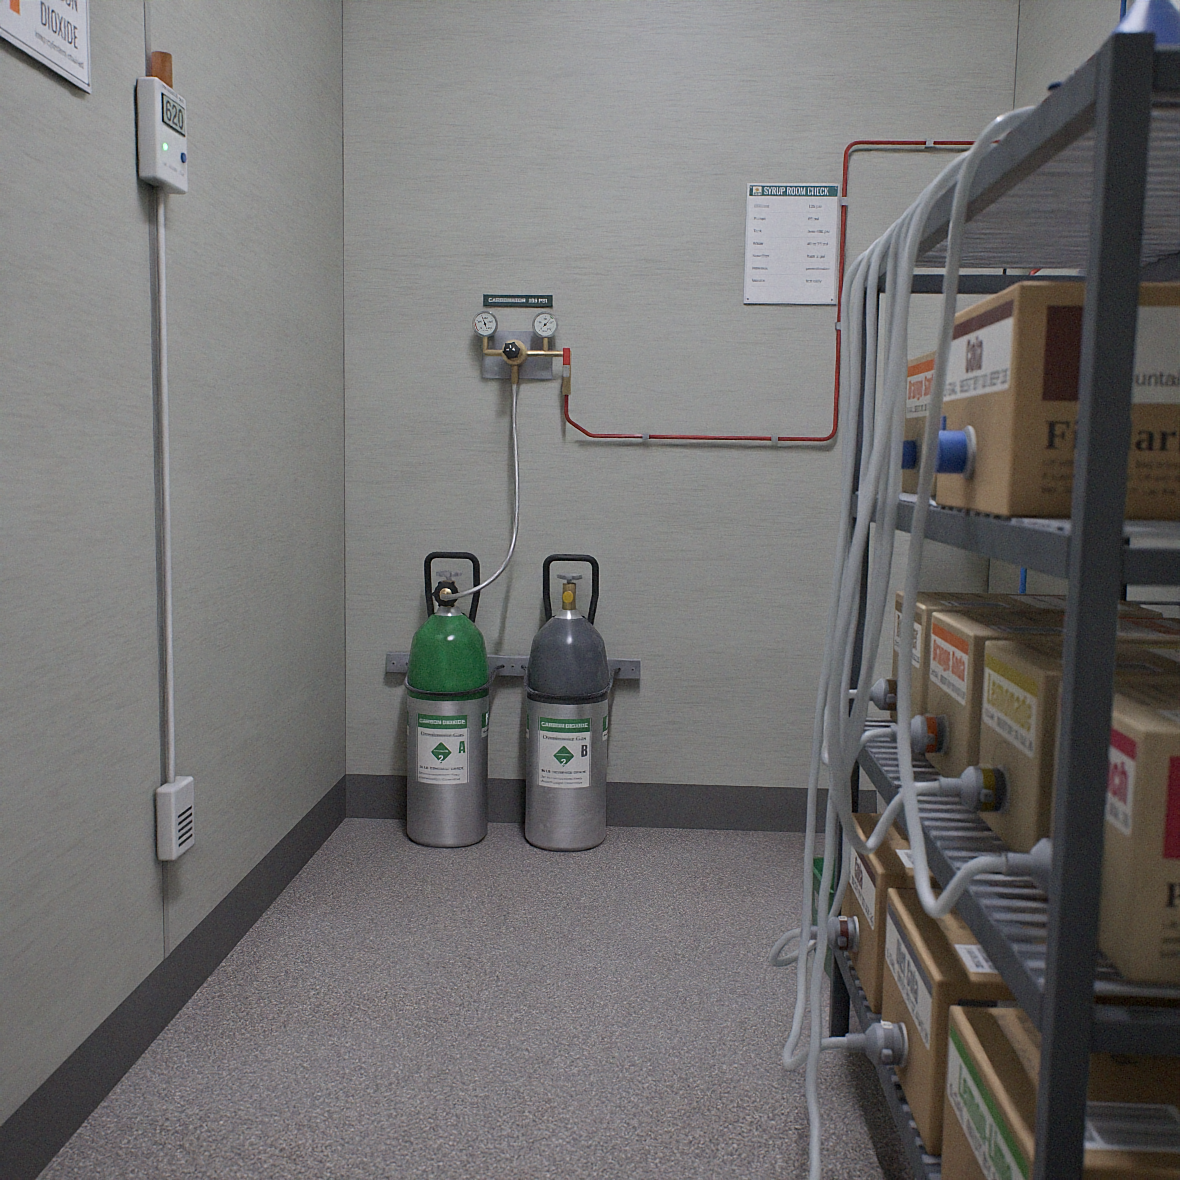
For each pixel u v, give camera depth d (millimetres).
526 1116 1838
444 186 3129
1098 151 897
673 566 3202
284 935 2507
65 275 1685
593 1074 1966
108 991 1872
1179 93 885
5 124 1523
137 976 1978
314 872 2885
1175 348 1080
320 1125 1804
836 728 1238
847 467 1767
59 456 1679
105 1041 1866
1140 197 883
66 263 1687
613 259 3126
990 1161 1138
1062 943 944
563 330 3152
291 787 2807
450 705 3031
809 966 2399
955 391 1309
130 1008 1954
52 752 1679
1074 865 937
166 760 2076
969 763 1508
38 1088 1663
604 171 3104
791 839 3199
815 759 1790
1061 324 1083
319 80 2903
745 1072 1981
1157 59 876
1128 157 881
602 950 2459
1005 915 1133
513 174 3117
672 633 3221
